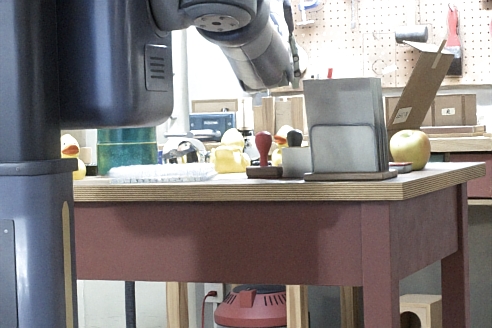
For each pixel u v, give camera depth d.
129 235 2.011
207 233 1.958
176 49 4.456
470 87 4.035
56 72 1.477
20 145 1.427
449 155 3.460
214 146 3.694
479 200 3.433
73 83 1.519
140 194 1.953
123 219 2.014
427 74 2.221
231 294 3.945
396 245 1.862
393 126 2.195
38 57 1.434
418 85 2.206
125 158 2.163
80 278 2.050
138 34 1.527
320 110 1.867
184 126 4.457
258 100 3.822
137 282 4.564
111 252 2.025
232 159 2.214
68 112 1.523
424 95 2.267
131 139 2.165
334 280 1.880
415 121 2.299
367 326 1.850
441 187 2.008
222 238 1.948
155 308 4.540
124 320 4.592
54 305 1.429
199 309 4.443
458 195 2.290
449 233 2.229
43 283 1.419
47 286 1.422
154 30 1.584
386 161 1.909
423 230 2.055
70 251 1.470
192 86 4.417
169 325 3.816
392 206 1.845
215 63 4.379
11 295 1.417
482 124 3.752
